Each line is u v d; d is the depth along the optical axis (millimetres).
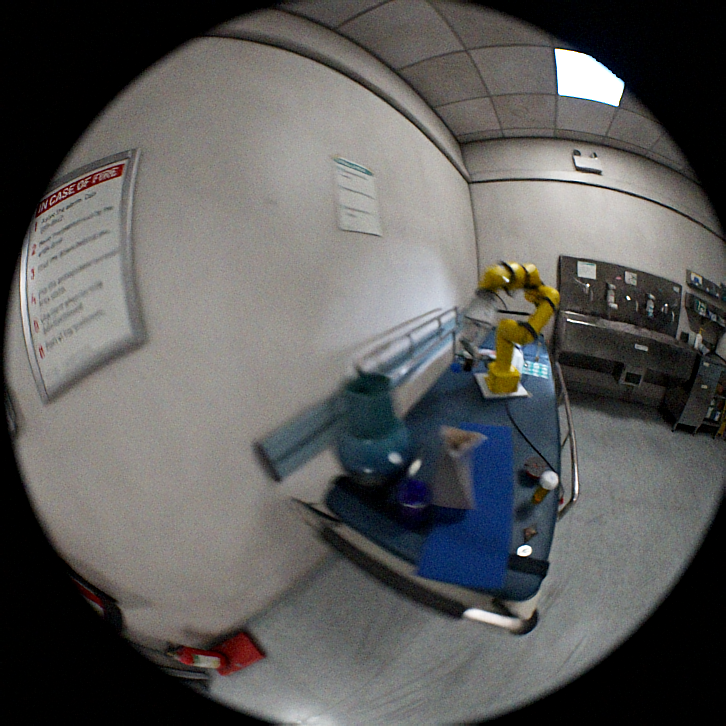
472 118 945
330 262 587
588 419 1336
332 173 500
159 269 241
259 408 485
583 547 475
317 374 625
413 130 774
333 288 617
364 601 586
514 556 244
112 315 173
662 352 648
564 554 510
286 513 576
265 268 436
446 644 310
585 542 494
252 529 467
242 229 362
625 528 371
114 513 133
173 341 298
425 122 780
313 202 486
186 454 329
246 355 441
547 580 431
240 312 411
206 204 274
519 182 1346
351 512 422
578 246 1266
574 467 380
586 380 1657
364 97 451
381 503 436
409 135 755
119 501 158
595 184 778
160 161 136
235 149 259
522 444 517
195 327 333
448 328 1414
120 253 154
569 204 1121
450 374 990
